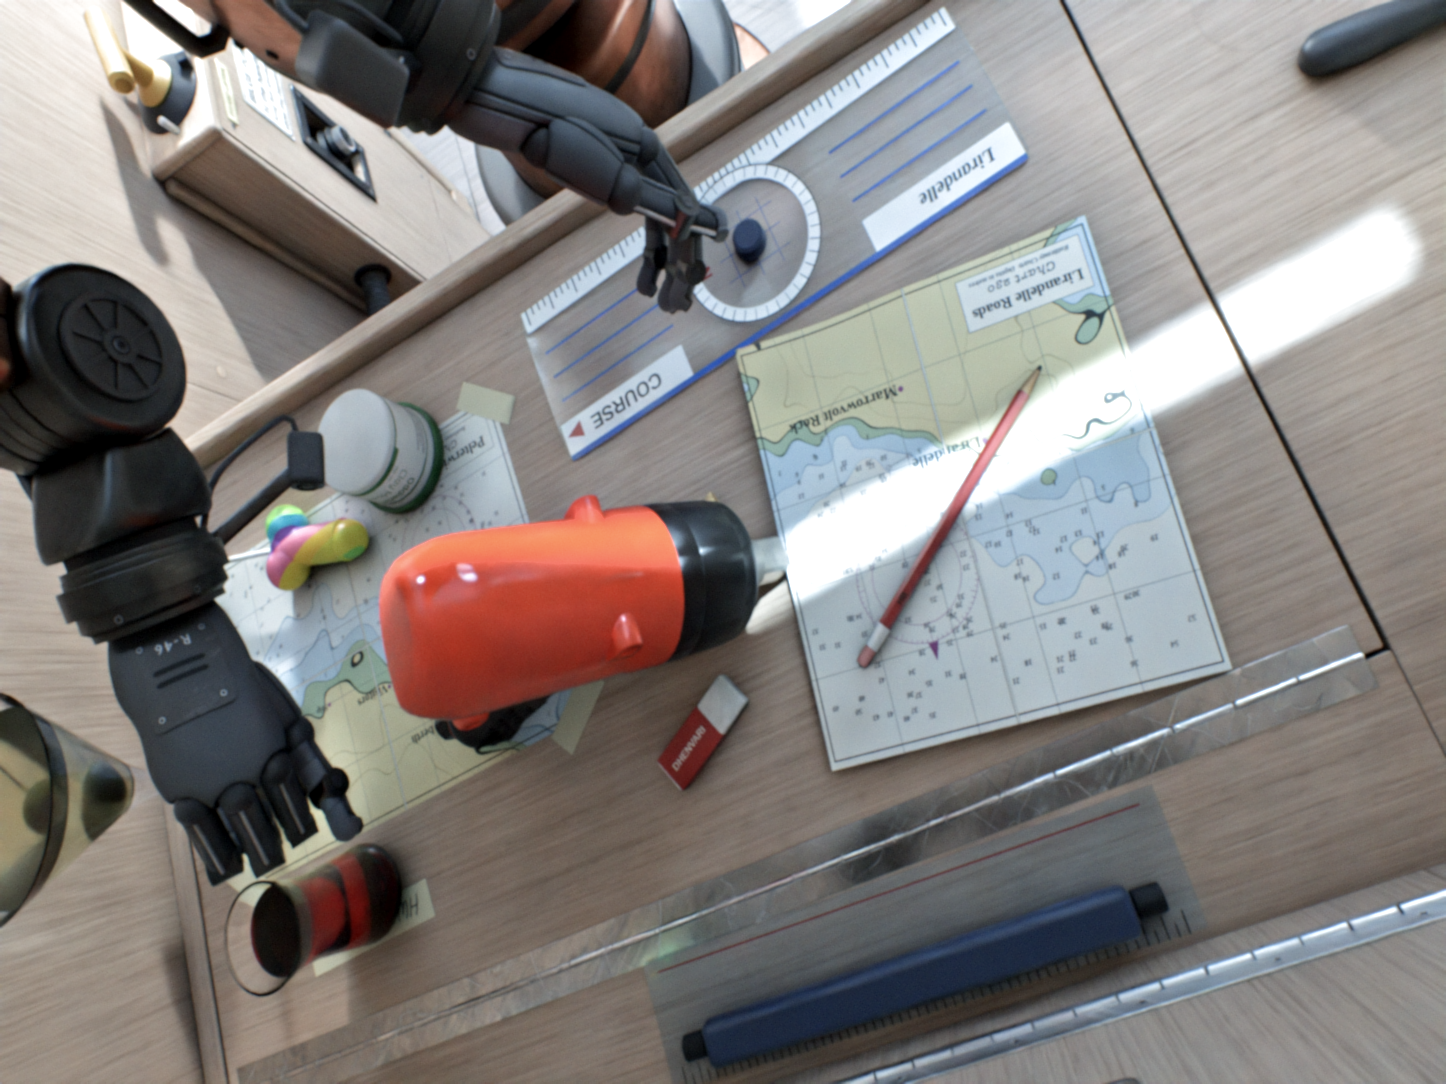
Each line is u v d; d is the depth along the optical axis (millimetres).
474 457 524
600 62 619
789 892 427
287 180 863
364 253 997
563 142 312
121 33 818
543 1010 463
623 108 329
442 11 272
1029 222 431
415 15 271
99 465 318
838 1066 402
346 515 551
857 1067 392
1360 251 381
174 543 335
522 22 460
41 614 541
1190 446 394
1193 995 323
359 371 563
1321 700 364
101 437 317
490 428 523
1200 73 413
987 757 406
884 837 416
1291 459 383
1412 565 360
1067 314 414
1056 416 409
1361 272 380
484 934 481
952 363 428
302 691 545
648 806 458
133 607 323
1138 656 385
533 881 475
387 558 536
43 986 468
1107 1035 323
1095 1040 323
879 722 419
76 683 546
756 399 457
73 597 318
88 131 730
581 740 476
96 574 319
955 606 412
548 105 308
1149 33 423
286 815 361
